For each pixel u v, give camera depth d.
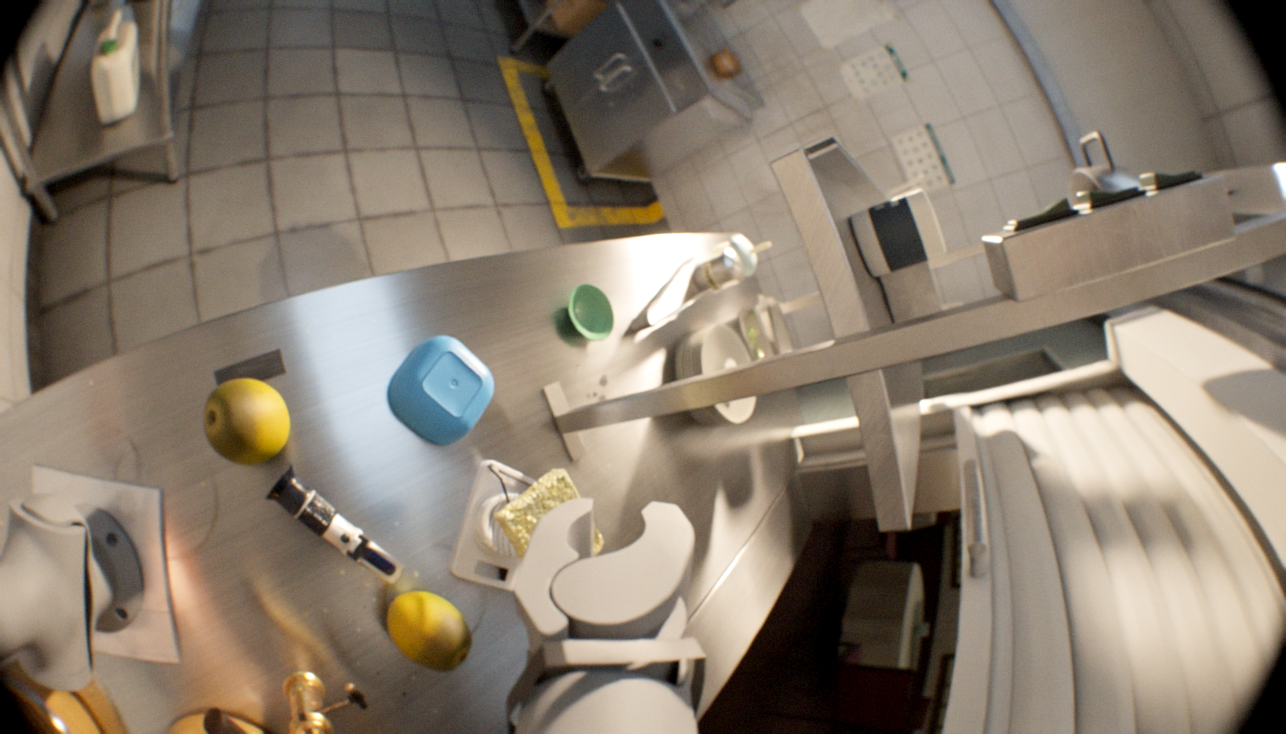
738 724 1.810
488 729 0.338
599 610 0.135
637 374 0.639
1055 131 0.962
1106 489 0.306
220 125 0.763
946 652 2.893
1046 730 0.131
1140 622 0.139
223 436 0.194
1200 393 0.183
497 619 0.391
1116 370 0.456
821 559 2.949
